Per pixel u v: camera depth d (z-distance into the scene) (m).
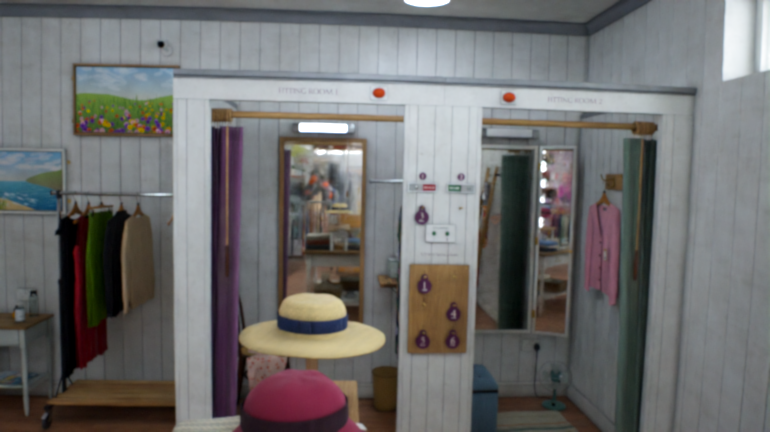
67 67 3.745
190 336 2.645
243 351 3.619
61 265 3.357
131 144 3.811
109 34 3.748
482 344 4.076
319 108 3.878
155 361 3.928
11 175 3.741
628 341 2.914
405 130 2.641
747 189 2.344
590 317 3.790
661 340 2.806
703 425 2.597
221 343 2.768
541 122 2.797
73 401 3.418
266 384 0.929
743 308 2.353
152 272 3.787
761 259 2.253
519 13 3.720
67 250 3.398
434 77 2.615
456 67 3.919
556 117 3.992
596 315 3.699
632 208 2.871
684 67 2.811
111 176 3.817
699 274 2.667
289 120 3.870
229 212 2.736
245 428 0.901
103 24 3.740
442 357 2.734
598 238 3.512
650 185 2.872
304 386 0.921
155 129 3.784
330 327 1.358
